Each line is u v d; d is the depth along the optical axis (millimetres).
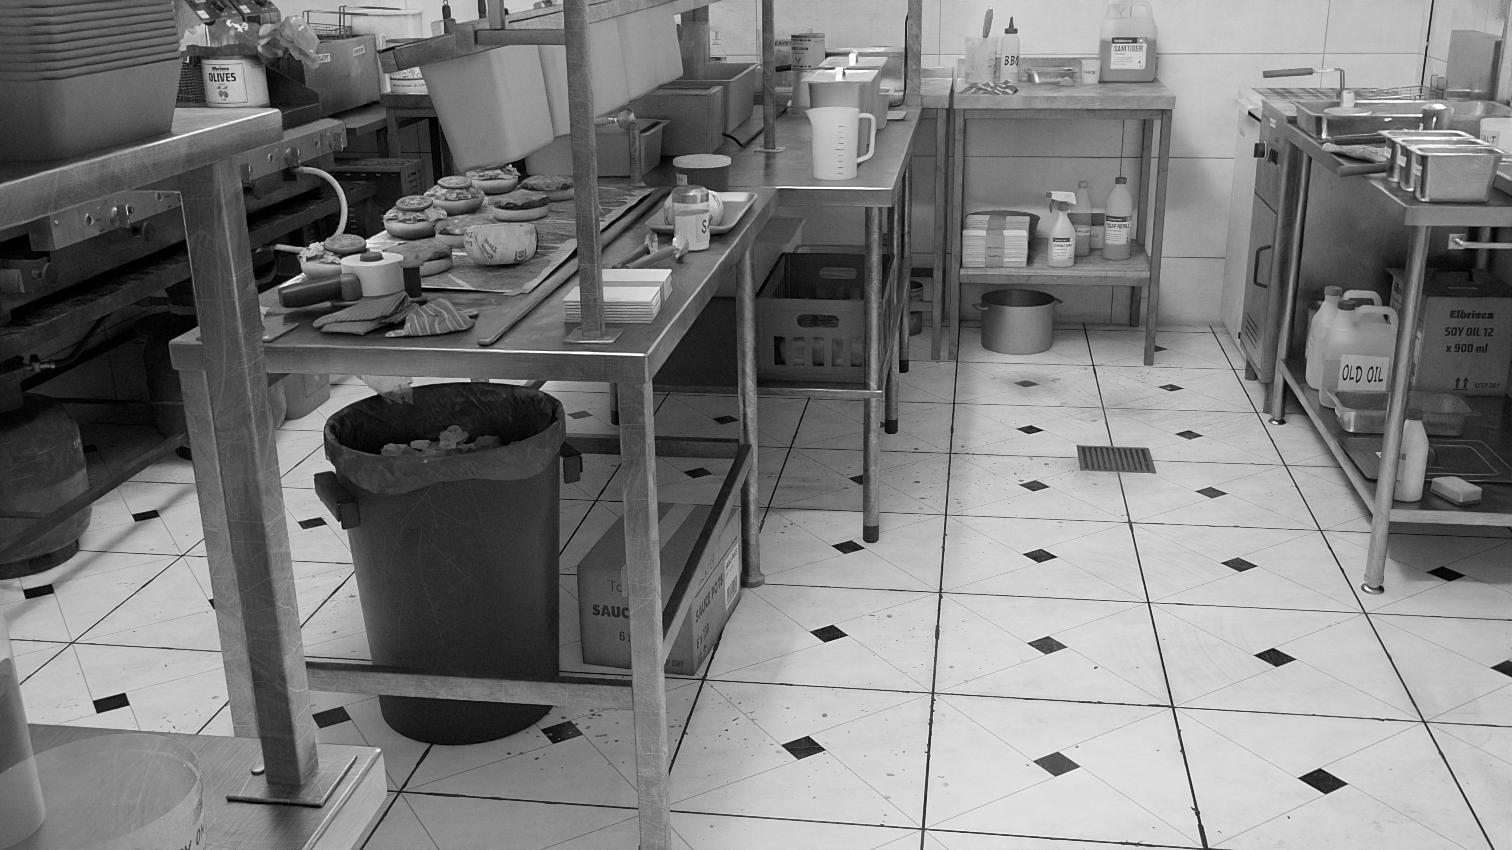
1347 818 2408
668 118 3553
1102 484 3839
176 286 4108
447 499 2468
